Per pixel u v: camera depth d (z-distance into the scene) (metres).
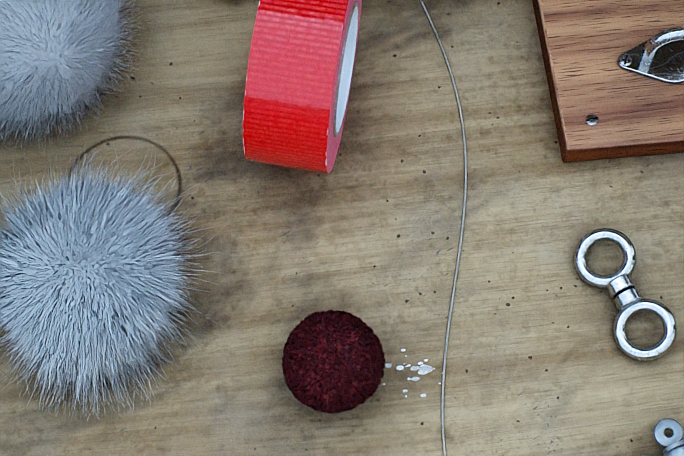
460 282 0.904
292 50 0.833
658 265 0.910
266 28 0.835
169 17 0.986
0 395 0.871
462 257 0.912
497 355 0.884
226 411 0.868
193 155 0.941
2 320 0.832
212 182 0.933
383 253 0.912
